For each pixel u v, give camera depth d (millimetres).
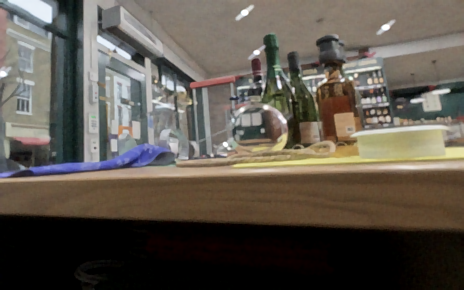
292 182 185
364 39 4945
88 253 614
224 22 3998
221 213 201
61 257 543
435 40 4953
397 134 215
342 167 178
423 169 159
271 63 666
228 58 5513
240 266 492
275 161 278
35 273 485
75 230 585
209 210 205
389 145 218
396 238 383
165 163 430
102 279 421
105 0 2907
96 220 651
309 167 197
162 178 223
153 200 224
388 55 5206
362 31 4595
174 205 216
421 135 209
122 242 738
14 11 2017
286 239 474
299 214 181
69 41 2501
